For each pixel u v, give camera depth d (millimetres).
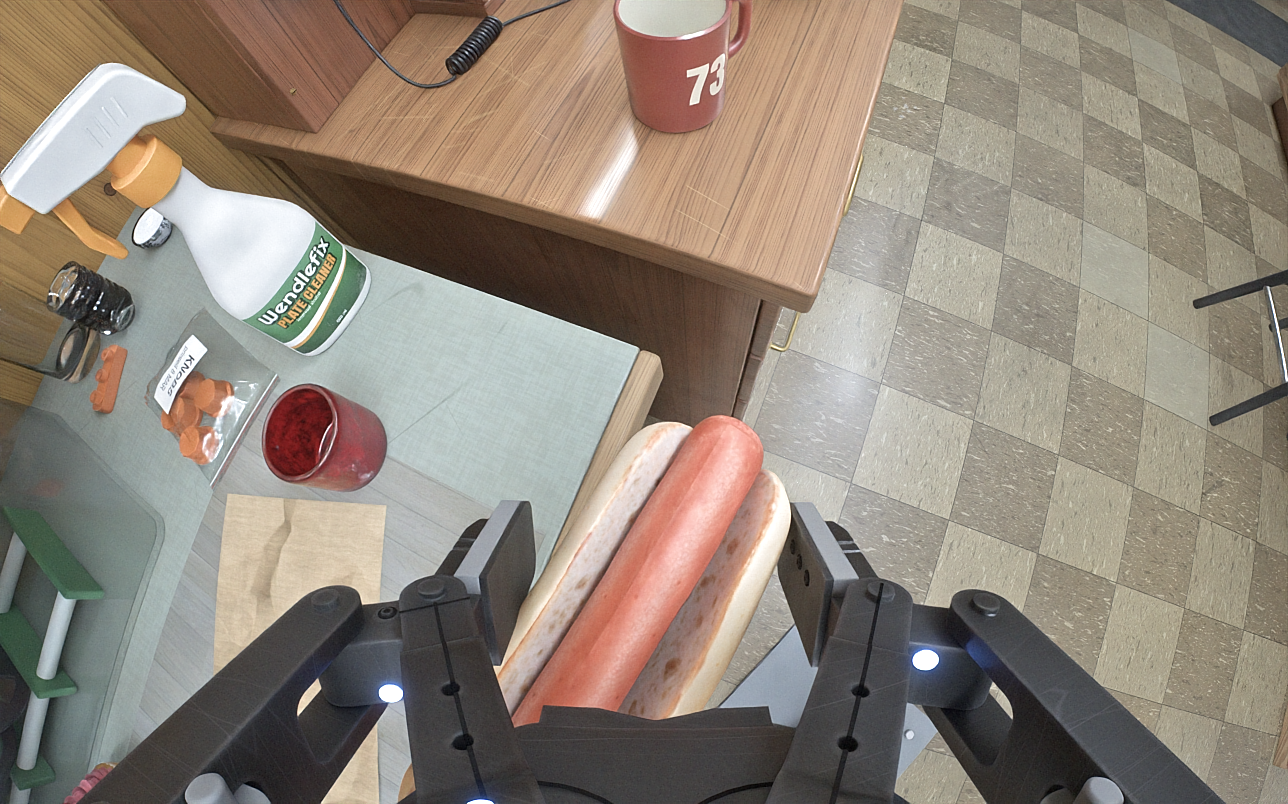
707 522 110
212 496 320
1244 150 1224
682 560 108
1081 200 1189
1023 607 936
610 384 324
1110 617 908
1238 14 1436
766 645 961
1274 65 1349
